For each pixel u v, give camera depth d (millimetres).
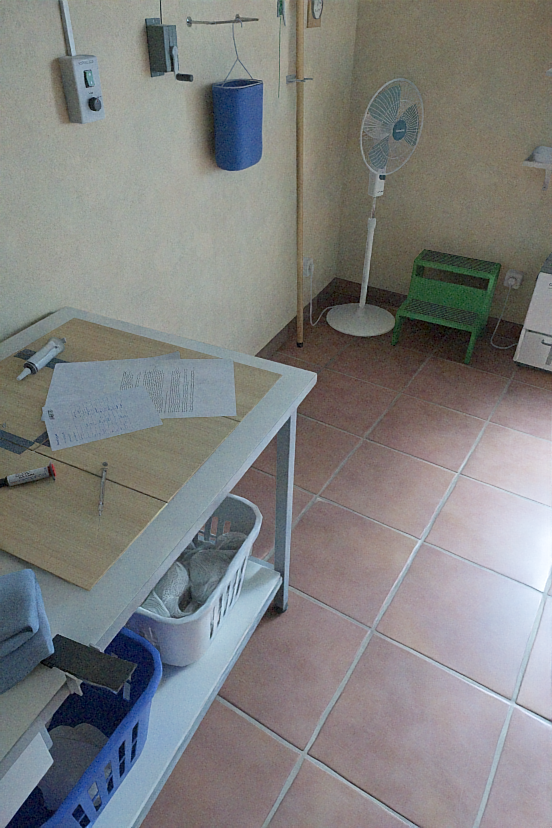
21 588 810
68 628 796
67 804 971
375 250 3447
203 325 2346
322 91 2751
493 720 1563
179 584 1415
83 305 1686
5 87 1274
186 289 2158
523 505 2215
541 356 2924
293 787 1424
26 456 1060
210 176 2095
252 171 2360
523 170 2825
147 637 1383
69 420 1146
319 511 2169
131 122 1656
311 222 3077
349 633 1765
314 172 2930
